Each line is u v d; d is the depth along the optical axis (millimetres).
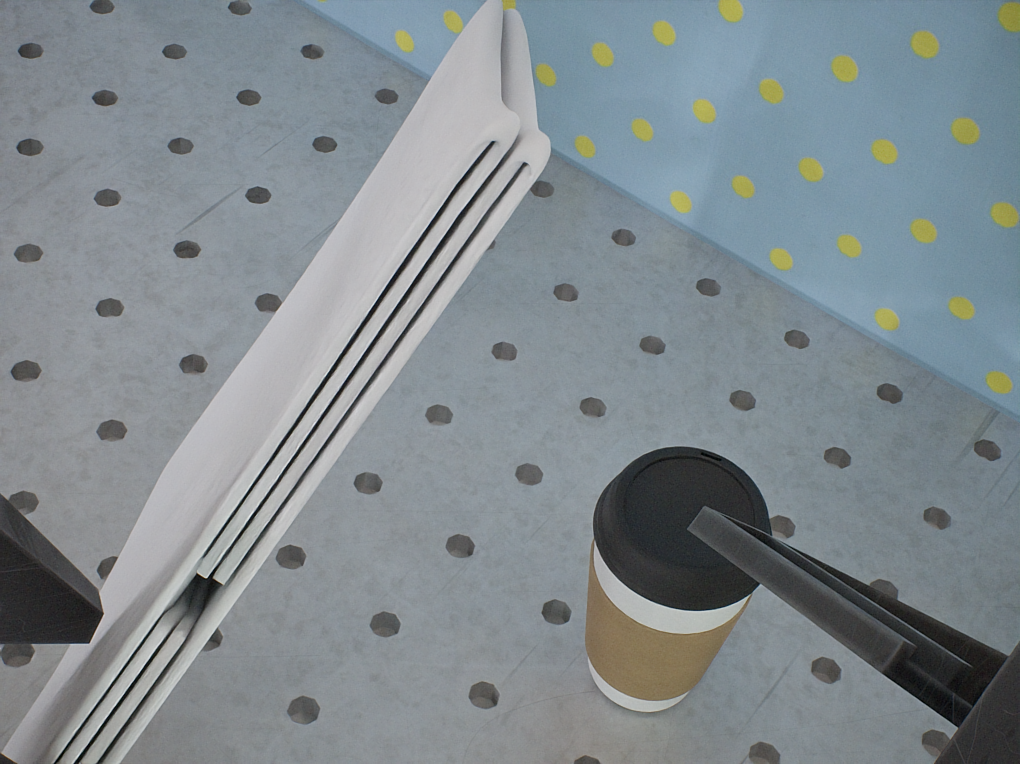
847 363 836
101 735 320
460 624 719
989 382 820
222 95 909
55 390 775
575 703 702
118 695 317
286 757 673
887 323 837
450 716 692
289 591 721
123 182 861
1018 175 744
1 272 815
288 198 867
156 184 863
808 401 818
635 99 851
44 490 740
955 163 760
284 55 935
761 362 831
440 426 785
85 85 902
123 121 889
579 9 839
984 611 753
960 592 758
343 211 865
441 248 300
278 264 838
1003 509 790
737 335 841
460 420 788
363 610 719
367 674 700
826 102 782
